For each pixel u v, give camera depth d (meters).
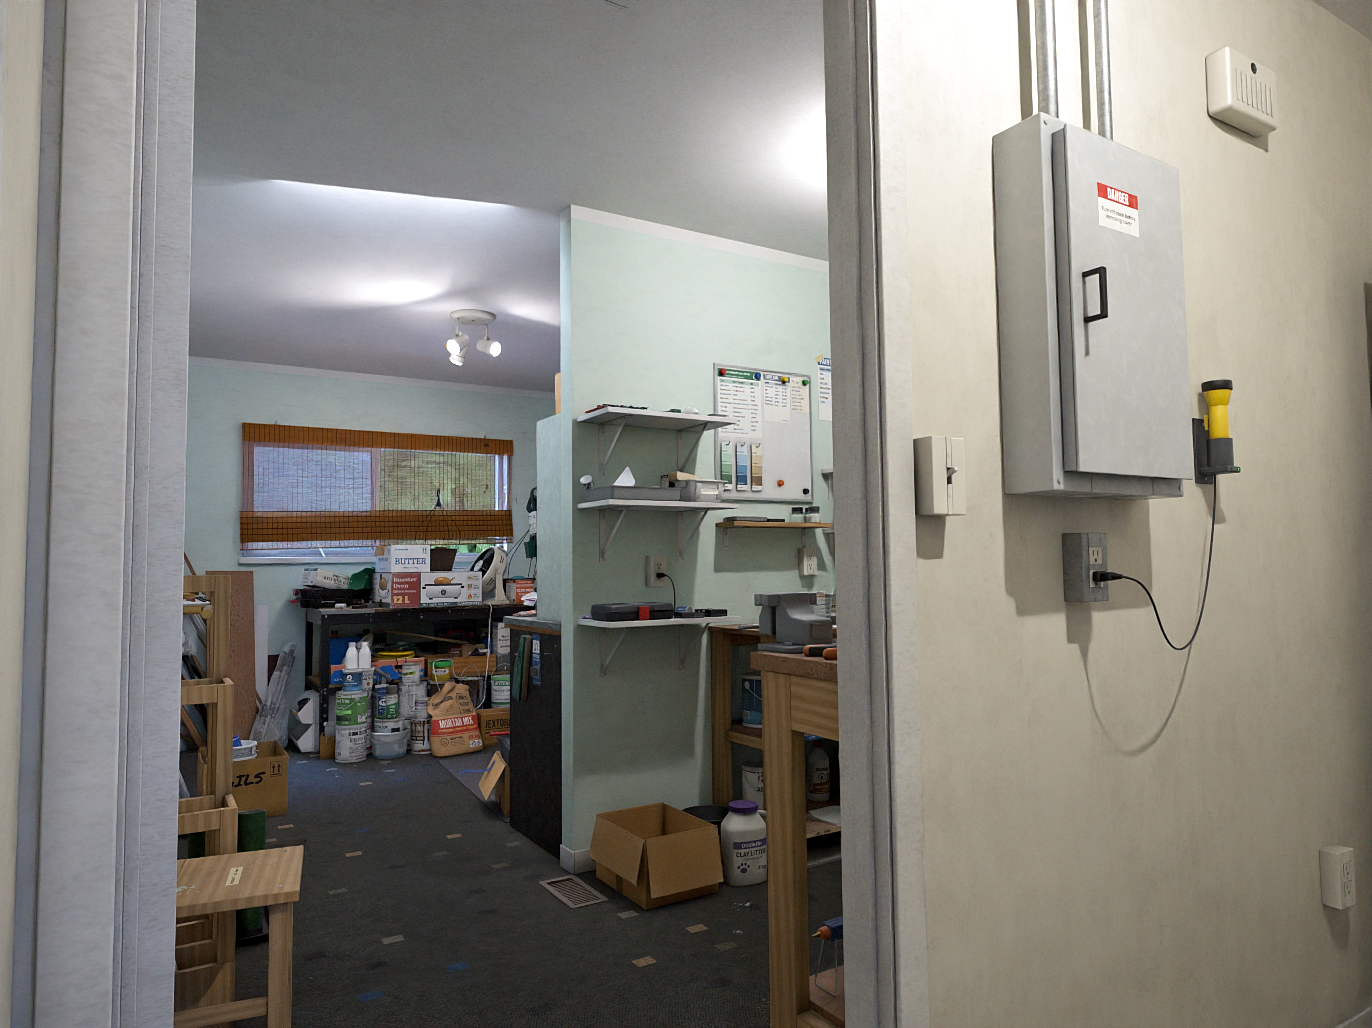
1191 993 1.646
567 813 3.221
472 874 3.169
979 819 1.371
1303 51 2.114
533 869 3.213
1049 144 1.408
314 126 2.708
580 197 3.254
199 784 3.989
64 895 0.753
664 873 2.841
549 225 3.517
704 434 3.572
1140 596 1.632
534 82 2.478
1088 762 1.523
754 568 3.665
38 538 0.768
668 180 3.119
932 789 1.321
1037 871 1.436
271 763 3.952
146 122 0.853
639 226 3.466
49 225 0.785
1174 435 1.497
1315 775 1.943
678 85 2.502
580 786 3.199
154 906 0.884
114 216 0.801
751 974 2.370
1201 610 1.639
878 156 1.325
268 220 3.432
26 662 0.758
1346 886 1.906
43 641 0.765
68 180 0.784
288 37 2.254
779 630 1.997
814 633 1.928
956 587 1.374
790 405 3.801
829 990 1.859
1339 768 2.004
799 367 3.855
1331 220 2.142
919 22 1.403
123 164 0.807
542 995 2.268
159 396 0.911
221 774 2.274
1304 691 1.938
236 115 2.637
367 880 3.121
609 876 3.038
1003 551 1.437
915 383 1.352
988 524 1.421
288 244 3.688
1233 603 1.803
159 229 0.920
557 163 2.977
